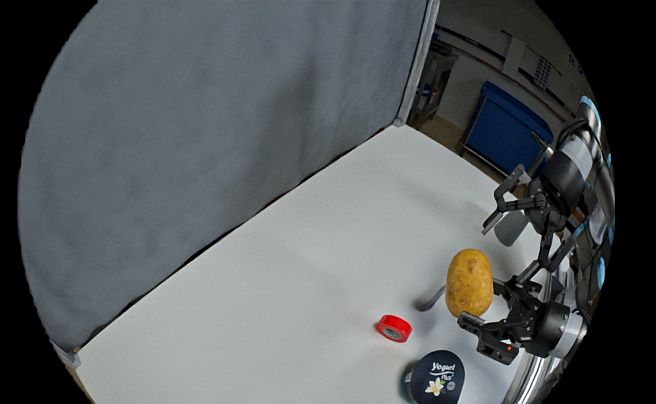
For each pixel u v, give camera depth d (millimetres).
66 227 192
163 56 205
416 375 287
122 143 224
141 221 305
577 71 847
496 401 265
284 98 403
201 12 199
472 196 659
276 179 532
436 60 1803
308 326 389
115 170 232
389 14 448
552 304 173
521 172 235
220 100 306
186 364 309
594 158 141
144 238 323
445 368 292
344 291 439
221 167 385
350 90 551
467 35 1816
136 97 209
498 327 211
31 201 119
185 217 384
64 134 143
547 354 143
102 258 265
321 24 348
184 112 277
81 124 160
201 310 380
